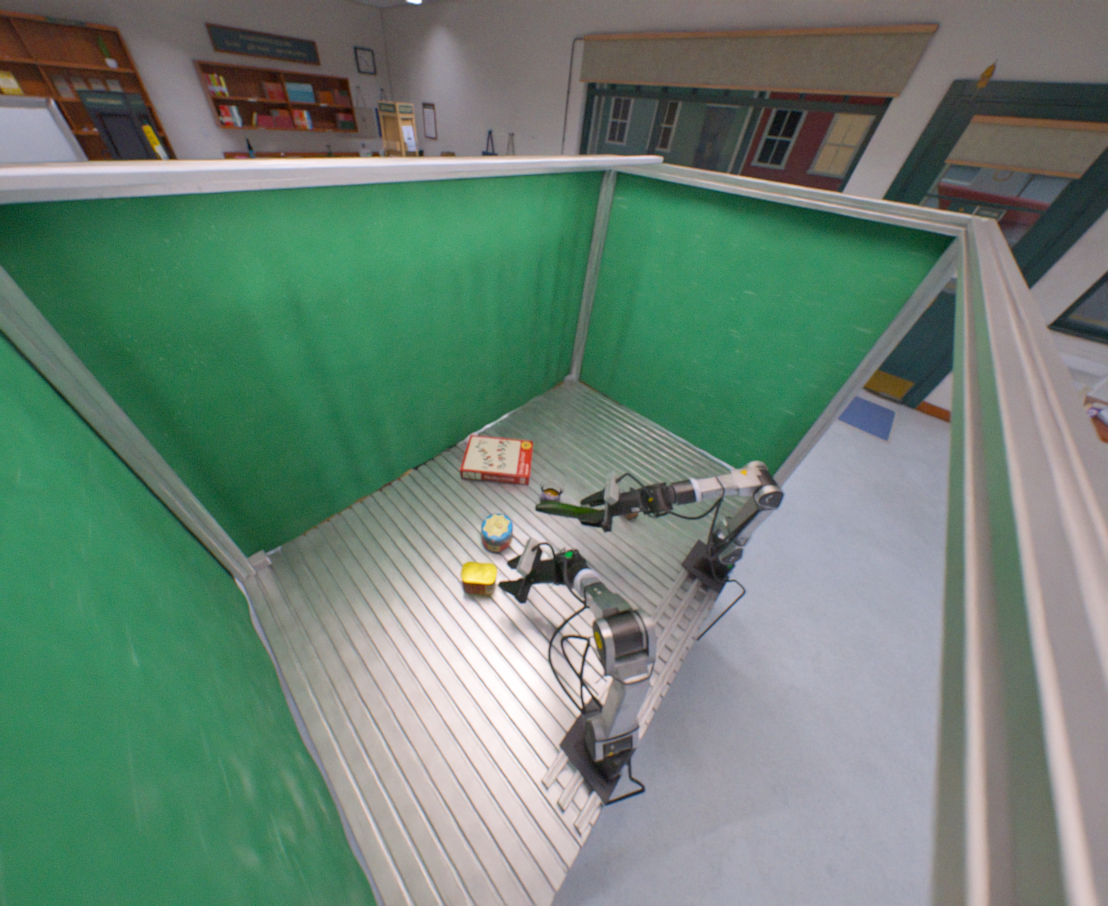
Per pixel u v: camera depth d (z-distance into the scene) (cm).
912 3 244.5
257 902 35.3
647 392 167.4
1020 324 32.9
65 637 32.0
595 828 121.7
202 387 77.7
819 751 141.4
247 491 96.1
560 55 416.3
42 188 40.2
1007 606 12.8
